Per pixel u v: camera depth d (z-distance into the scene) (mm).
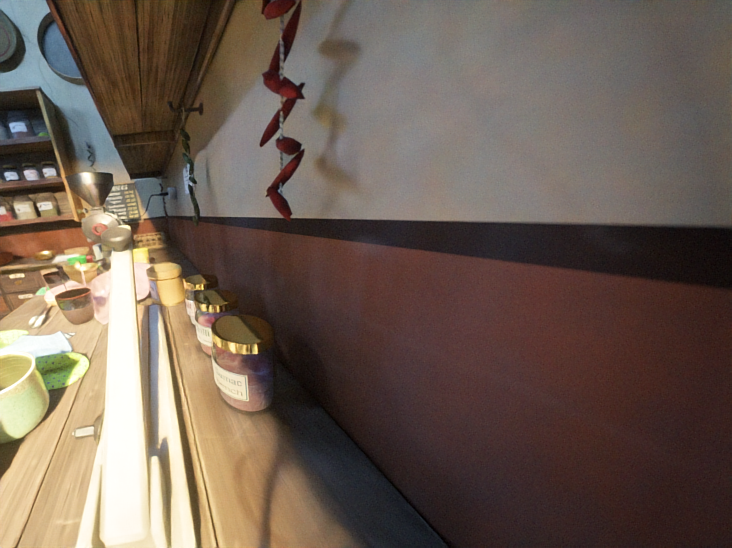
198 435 238
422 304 139
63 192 1702
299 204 233
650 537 81
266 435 230
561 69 81
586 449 91
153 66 421
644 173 71
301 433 228
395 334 159
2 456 239
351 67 154
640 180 72
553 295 92
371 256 166
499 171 100
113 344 208
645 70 68
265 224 308
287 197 250
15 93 1334
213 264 637
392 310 158
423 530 155
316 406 256
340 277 198
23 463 230
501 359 110
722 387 66
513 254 100
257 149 292
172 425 206
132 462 144
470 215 111
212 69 384
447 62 109
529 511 111
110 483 138
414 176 131
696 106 63
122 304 243
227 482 195
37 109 1524
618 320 79
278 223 277
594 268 82
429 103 118
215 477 199
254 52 258
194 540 139
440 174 119
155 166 1301
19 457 236
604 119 75
